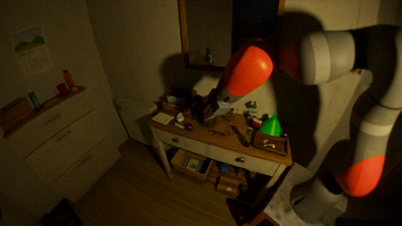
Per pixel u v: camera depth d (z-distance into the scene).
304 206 0.488
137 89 1.303
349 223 0.725
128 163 1.568
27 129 0.627
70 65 1.020
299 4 0.462
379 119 0.193
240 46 0.694
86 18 1.008
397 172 0.596
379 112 0.186
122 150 1.755
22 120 0.590
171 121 0.886
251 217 1.014
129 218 1.025
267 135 0.728
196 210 1.106
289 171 0.729
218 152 0.778
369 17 0.308
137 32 0.925
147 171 1.473
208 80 0.918
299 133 0.828
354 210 0.804
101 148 1.319
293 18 0.511
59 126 0.876
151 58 1.014
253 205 0.975
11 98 0.575
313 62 0.233
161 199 1.198
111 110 1.606
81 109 1.049
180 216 1.063
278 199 0.600
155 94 1.228
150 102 1.326
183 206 1.140
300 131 0.817
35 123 0.684
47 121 0.775
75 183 1.047
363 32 0.178
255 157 0.674
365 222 0.654
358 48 0.197
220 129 0.820
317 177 0.465
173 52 0.905
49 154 0.806
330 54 0.206
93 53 1.211
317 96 0.653
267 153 0.640
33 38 0.629
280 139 0.697
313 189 0.462
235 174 1.227
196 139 0.771
